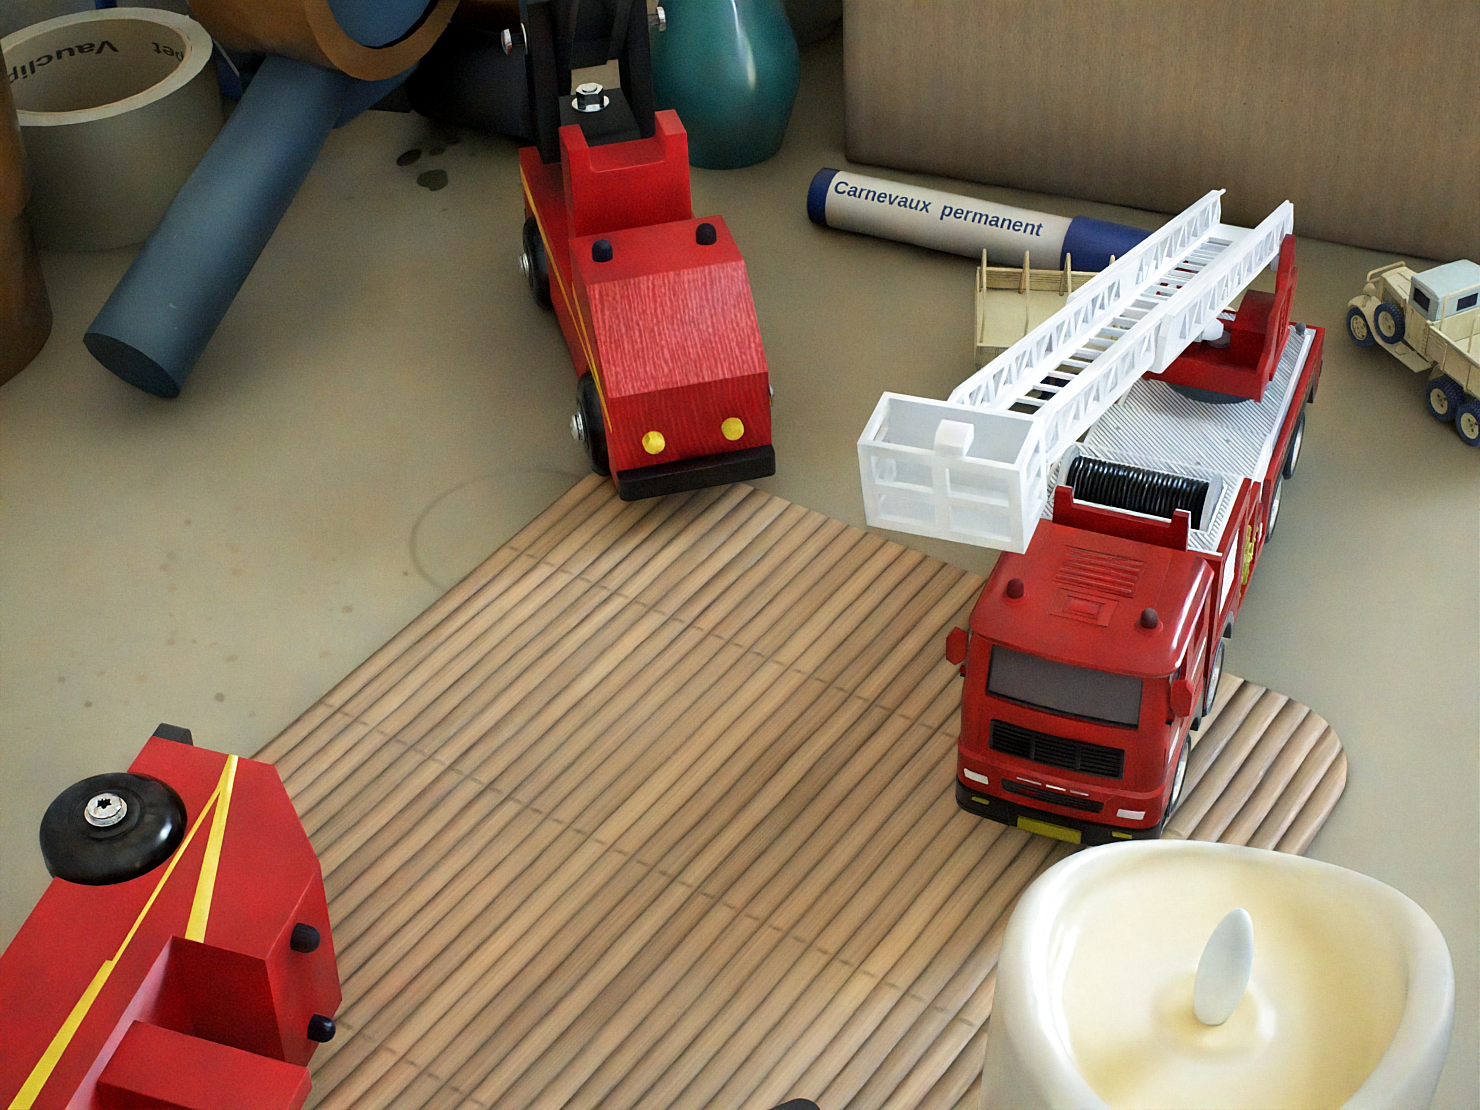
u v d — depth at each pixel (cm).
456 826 56.2
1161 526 53.5
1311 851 54.8
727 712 59.1
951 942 52.7
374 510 66.8
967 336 72.7
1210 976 35.7
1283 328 63.1
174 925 47.0
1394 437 67.7
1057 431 40.4
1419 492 65.6
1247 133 75.0
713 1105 49.3
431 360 72.9
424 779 57.6
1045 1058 35.1
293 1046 48.7
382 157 83.5
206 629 62.9
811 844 55.3
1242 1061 36.0
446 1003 51.8
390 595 63.8
